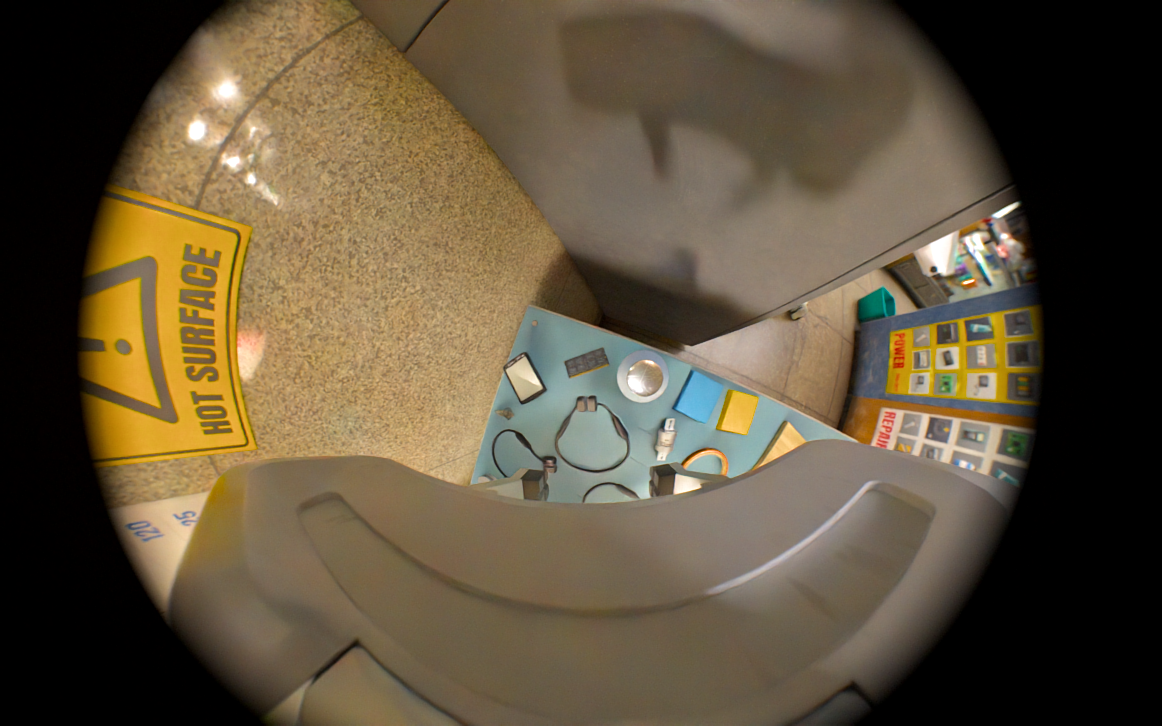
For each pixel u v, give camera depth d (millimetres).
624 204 206
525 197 267
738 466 206
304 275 63
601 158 143
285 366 58
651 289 445
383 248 129
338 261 91
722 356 836
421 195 136
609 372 303
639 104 65
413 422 229
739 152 61
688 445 247
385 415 183
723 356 834
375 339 154
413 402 224
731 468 211
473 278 255
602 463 290
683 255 254
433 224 167
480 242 239
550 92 71
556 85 63
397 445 205
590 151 137
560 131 118
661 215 196
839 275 61
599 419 300
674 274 324
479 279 266
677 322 598
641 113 73
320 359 96
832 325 481
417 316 198
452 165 143
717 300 324
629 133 99
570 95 72
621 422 283
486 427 370
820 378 519
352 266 106
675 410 262
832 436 112
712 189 116
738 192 98
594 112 87
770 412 197
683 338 764
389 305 160
